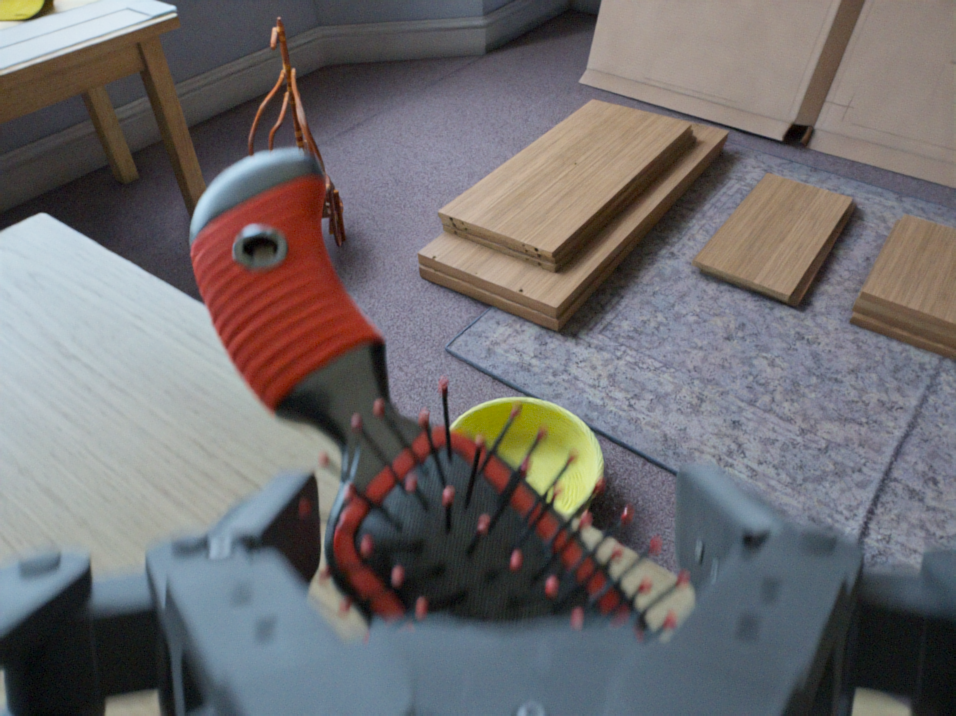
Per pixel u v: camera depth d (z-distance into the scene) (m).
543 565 0.138
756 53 1.934
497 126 2.048
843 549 0.096
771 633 0.065
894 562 1.022
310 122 2.076
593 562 0.152
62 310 0.462
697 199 1.739
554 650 0.074
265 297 0.170
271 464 0.370
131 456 0.374
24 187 1.753
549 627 0.080
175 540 0.099
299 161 0.196
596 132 1.790
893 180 1.811
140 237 1.650
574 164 1.670
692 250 1.584
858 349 1.346
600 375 1.300
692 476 0.133
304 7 2.238
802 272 1.471
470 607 0.137
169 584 0.079
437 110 2.128
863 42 1.799
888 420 1.216
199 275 0.177
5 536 0.340
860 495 1.105
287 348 0.164
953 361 1.321
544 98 2.183
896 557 1.027
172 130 1.535
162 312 0.460
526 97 2.189
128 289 0.477
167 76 1.474
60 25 1.358
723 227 1.594
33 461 0.372
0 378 0.417
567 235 1.447
